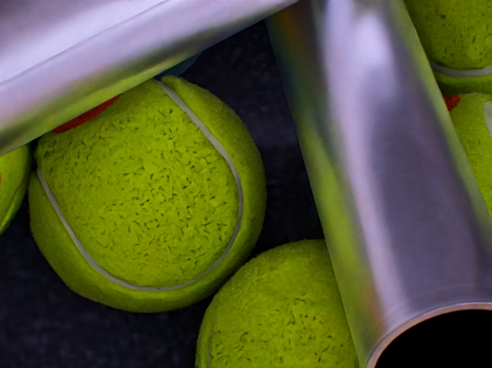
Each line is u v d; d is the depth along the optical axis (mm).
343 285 316
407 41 360
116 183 350
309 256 349
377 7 366
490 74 408
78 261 360
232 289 354
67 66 317
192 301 375
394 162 321
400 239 305
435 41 407
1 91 310
